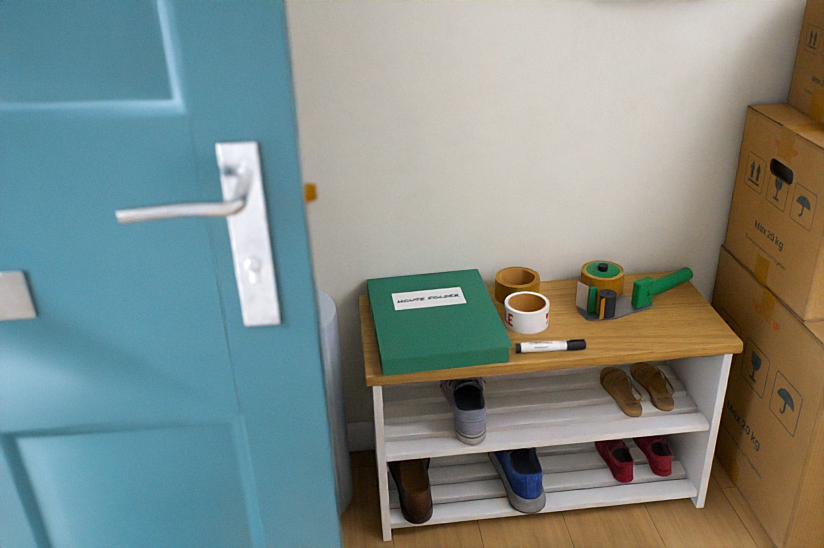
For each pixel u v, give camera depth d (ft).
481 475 6.045
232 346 3.063
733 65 5.389
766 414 5.498
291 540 3.570
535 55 5.211
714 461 6.307
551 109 5.398
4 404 3.115
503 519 5.837
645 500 5.803
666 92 5.429
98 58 2.527
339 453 5.706
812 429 4.948
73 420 3.174
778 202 5.124
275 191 2.775
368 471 6.335
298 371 3.140
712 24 5.241
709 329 5.293
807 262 4.868
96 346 3.020
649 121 5.515
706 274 6.164
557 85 5.323
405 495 5.582
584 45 5.215
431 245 5.788
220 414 3.213
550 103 5.377
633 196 5.776
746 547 5.536
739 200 5.618
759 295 5.460
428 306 5.441
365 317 5.572
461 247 5.822
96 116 2.611
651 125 5.531
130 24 2.489
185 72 2.559
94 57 2.525
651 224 5.902
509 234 5.814
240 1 2.469
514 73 5.253
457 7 5.014
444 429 5.566
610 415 5.645
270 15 2.495
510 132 5.444
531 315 5.246
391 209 5.620
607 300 5.340
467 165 5.524
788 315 5.117
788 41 5.351
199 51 2.532
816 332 4.878
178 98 2.614
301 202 2.801
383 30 5.032
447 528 5.778
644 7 5.140
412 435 5.536
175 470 3.342
